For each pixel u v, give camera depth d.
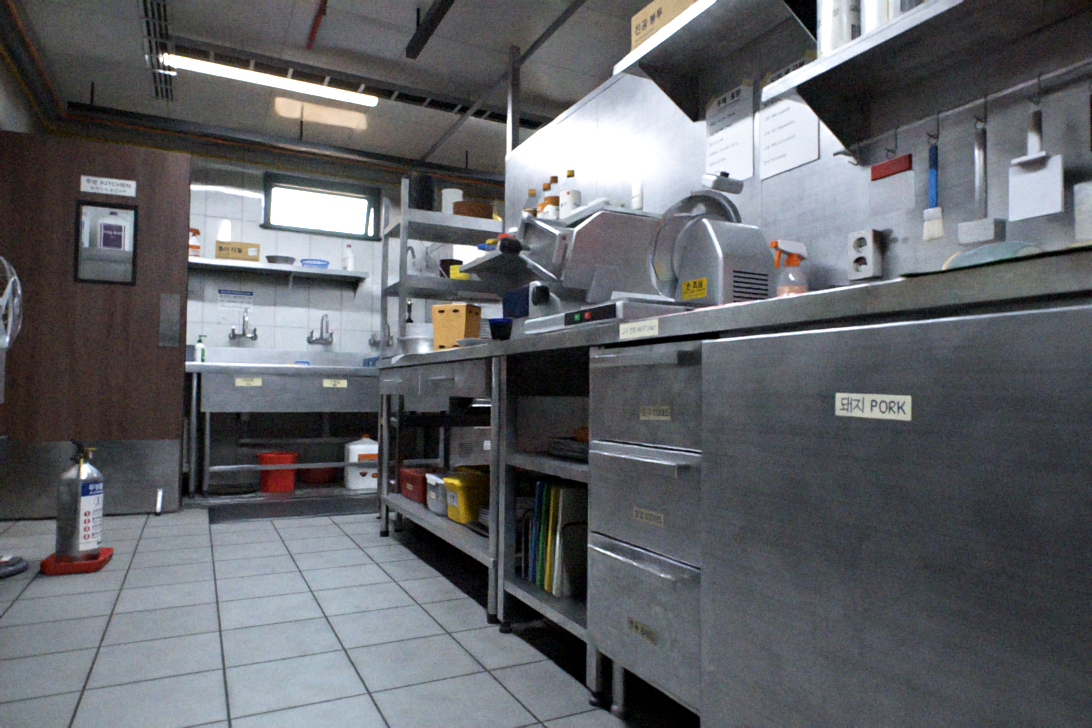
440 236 3.958
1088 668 0.662
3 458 2.347
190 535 3.289
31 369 3.620
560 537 1.821
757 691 1.045
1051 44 1.335
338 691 1.606
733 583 1.097
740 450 1.091
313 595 2.354
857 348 0.902
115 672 1.698
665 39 2.062
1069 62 1.307
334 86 4.035
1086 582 0.665
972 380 0.768
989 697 0.743
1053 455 0.693
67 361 3.684
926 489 0.813
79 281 3.711
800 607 0.976
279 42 3.700
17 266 3.608
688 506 1.232
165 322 3.869
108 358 3.758
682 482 1.249
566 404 3.044
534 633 2.009
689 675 1.218
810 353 0.971
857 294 0.904
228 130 4.535
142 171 3.844
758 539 1.051
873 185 1.599
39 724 1.432
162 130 4.838
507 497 2.016
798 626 0.978
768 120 1.992
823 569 0.942
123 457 3.773
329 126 4.870
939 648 0.794
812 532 0.960
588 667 1.564
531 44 3.688
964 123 1.484
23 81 4.077
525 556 2.132
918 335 0.827
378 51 3.785
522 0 3.275
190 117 4.739
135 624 2.044
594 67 3.940
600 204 2.313
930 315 0.860
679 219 1.829
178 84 4.226
